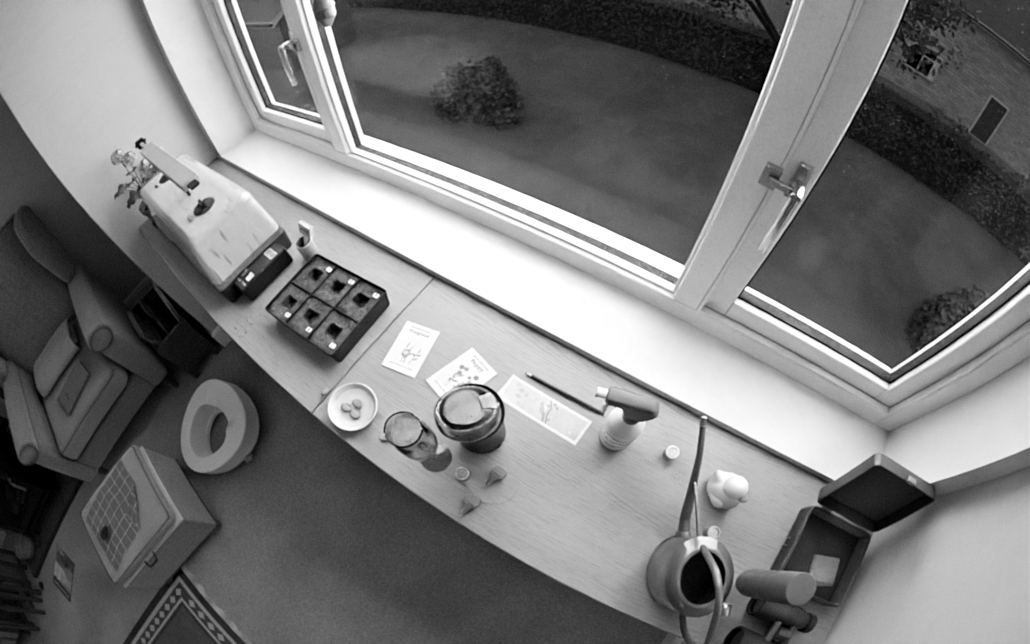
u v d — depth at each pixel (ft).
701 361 2.601
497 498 2.234
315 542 4.147
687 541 1.789
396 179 3.338
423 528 4.330
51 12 1.170
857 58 1.003
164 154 2.403
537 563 2.036
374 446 2.376
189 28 2.589
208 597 3.534
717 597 1.431
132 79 2.485
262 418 4.946
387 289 2.963
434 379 2.603
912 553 1.483
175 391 5.067
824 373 2.329
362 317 2.672
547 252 3.020
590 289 2.884
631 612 1.867
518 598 3.917
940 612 0.968
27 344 3.353
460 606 3.850
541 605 3.872
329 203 3.358
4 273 2.763
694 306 2.577
